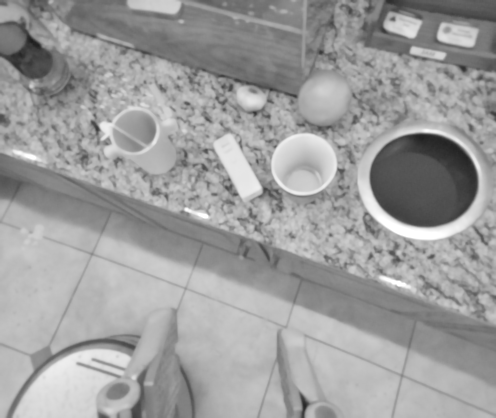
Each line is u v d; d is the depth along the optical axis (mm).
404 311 1244
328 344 1490
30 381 1330
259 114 725
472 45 676
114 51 786
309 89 641
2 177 1791
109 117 758
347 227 663
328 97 631
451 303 621
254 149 711
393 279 637
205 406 1495
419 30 709
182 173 717
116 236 1676
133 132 684
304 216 675
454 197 1086
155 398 162
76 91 777
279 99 726
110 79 775
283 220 678
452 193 1101
